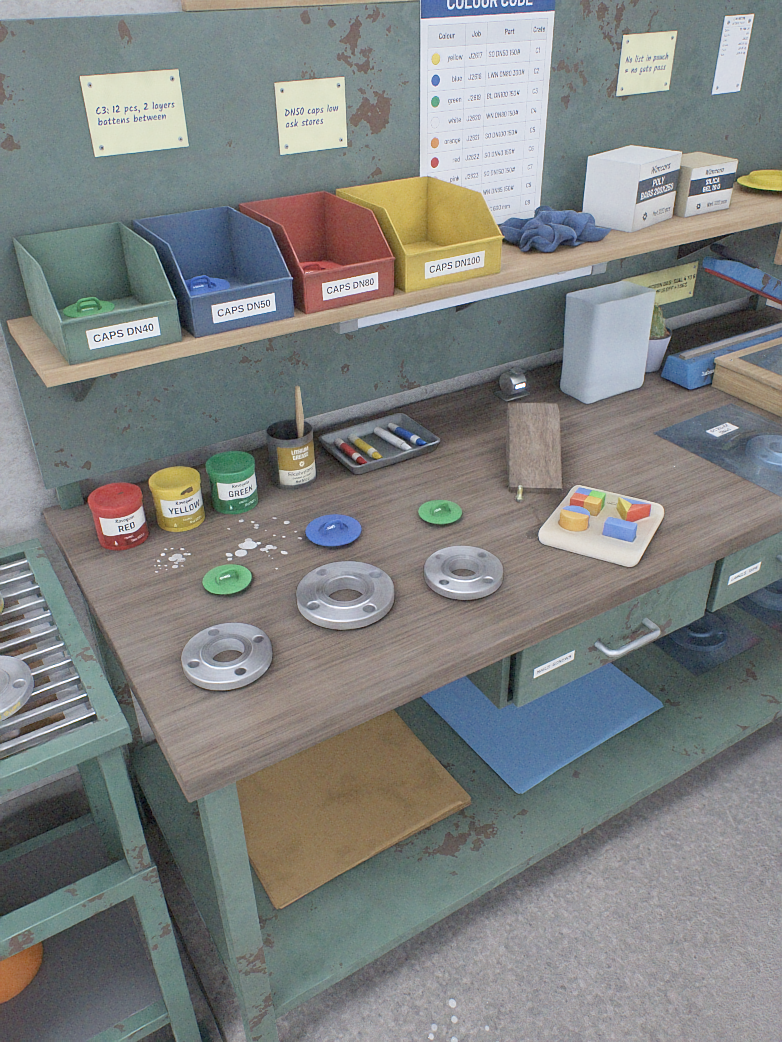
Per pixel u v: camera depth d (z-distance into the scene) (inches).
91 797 70.06
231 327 51.95
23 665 47.44
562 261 62.99
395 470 67.01
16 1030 57.95
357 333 68.28
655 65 71.47
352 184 62.22
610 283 80.45
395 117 61.60
